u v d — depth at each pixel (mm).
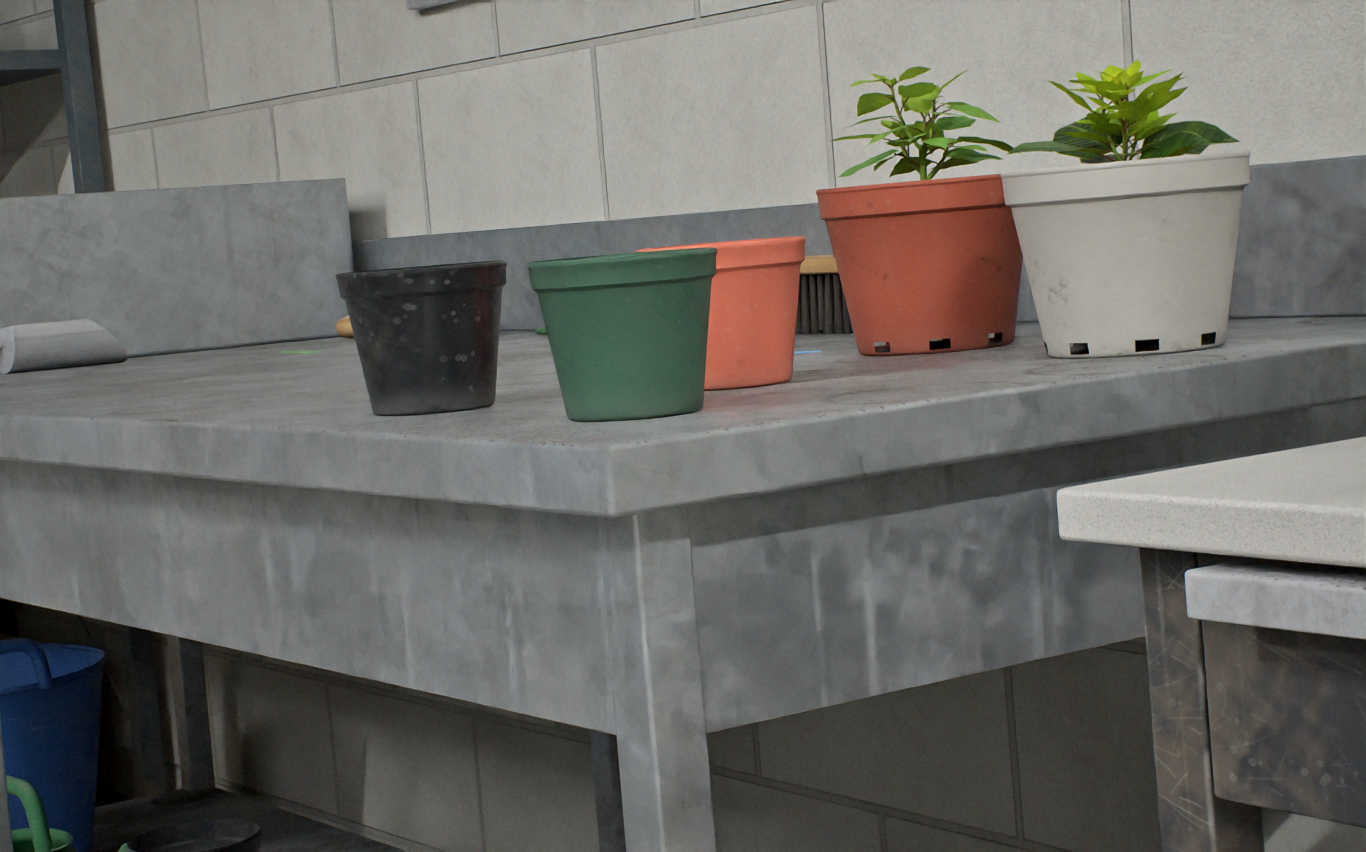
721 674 1404
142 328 2992
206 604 1867
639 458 1326
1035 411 1486
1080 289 1656
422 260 3052
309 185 3110
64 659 3339
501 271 1666
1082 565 1558
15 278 2905
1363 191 1864
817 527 1440
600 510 1325
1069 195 1637
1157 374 1541
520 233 2855
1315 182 1900
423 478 1483
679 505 1343
